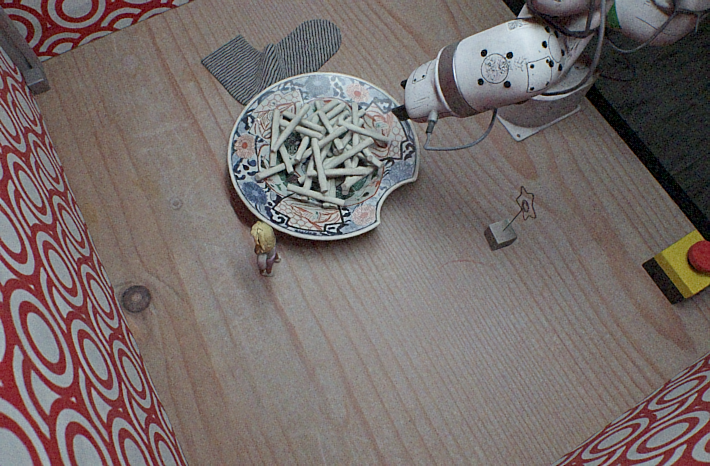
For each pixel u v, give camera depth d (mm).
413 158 754
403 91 857
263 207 721
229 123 826
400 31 903
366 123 791
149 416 588
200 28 894
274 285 730
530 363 700
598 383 692
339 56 880
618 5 600
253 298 723
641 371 699
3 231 443
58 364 419
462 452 657
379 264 746
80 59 865
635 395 687
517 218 778
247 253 747
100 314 603
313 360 694
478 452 657
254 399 674
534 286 740
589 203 790
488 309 726
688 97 1882
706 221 788
